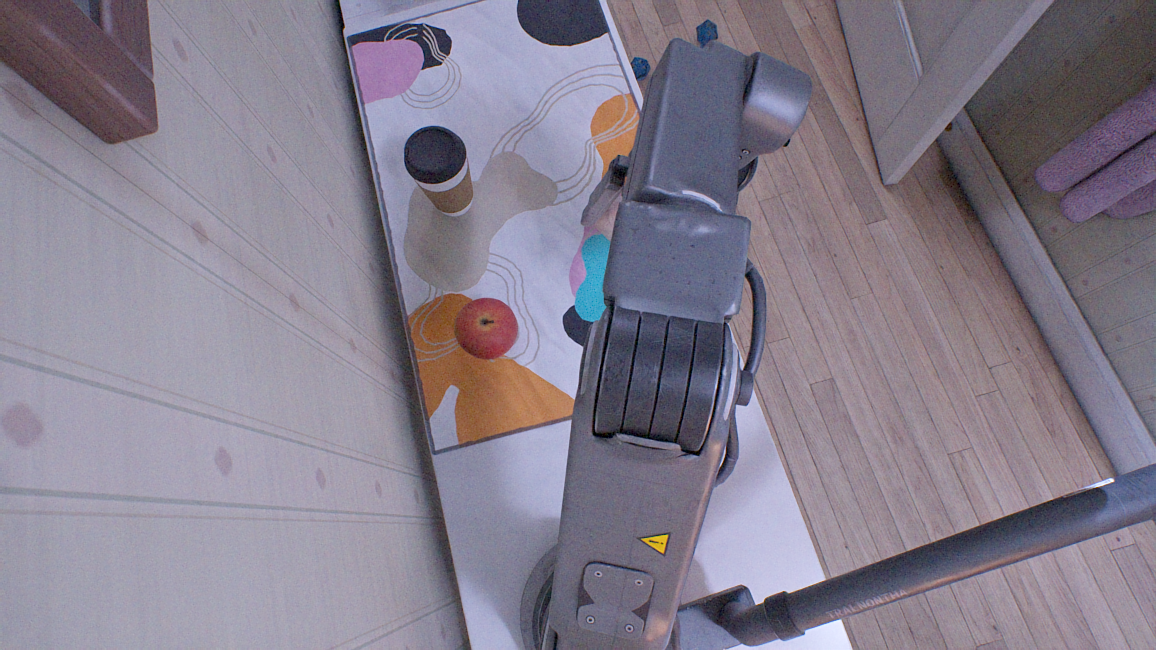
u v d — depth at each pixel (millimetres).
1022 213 1409
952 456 1379
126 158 293
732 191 288
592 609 325
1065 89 1229
